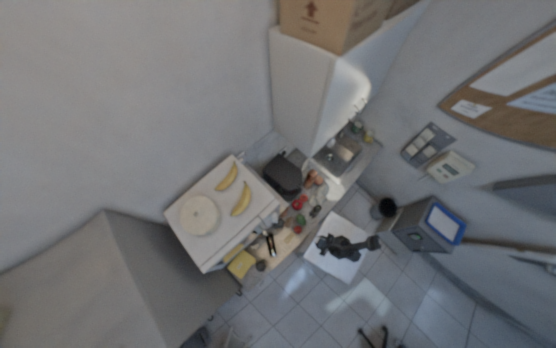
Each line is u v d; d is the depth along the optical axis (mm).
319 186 1488
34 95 285
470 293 1680
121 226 562
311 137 852
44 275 448
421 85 961
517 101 741
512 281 1261
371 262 1970
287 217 1397
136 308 400
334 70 487
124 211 632
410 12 605
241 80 654
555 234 1012
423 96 995
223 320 1784
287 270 2013
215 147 828
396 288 1801
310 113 729
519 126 782
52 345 384
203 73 516
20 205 377
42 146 330
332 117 798
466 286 1647
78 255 464
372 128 1593
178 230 755
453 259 1522
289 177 1185
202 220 703
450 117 940
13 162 324
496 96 761
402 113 1221
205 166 870
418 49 849
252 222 761
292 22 461
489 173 974
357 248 971
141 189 639
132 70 356
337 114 824
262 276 1224
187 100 546
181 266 749
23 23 248
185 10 345
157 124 519
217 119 713
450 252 1204
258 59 632
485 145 901
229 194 816
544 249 1097
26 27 250
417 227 1359
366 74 732
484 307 1690
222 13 407
